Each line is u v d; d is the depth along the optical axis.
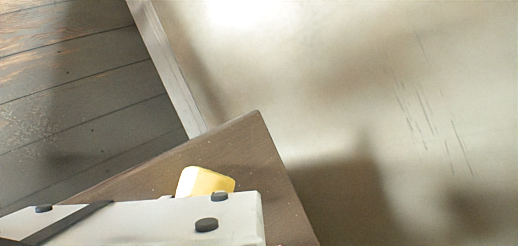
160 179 0.225
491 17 0.314
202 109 0.922
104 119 0.901
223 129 0.266
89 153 0.857
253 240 0.065
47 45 0.842
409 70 0.414
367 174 0.541
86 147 0.855
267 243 0.268
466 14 0.333
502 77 0.328
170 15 0.849
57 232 0.076
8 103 0.756
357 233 0.619
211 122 0.910
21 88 0.782
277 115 0.667
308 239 0.296
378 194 0.539
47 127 0.804
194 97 0.928
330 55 0.504
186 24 0.804
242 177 0.267
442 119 0.404
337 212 0.641
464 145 0.392
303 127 0.619
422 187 0.466
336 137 0.563
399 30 0.403
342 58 0.489
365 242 0.611
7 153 0.733
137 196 0.213
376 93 0.467
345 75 0.497
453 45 0.358
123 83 0.956
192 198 0.103
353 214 0.607
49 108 0.817
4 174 0.719
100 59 0.928
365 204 0.572
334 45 0.491
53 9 0.869
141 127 0.961
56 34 0.863
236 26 0.655
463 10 0.334
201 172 0.212
